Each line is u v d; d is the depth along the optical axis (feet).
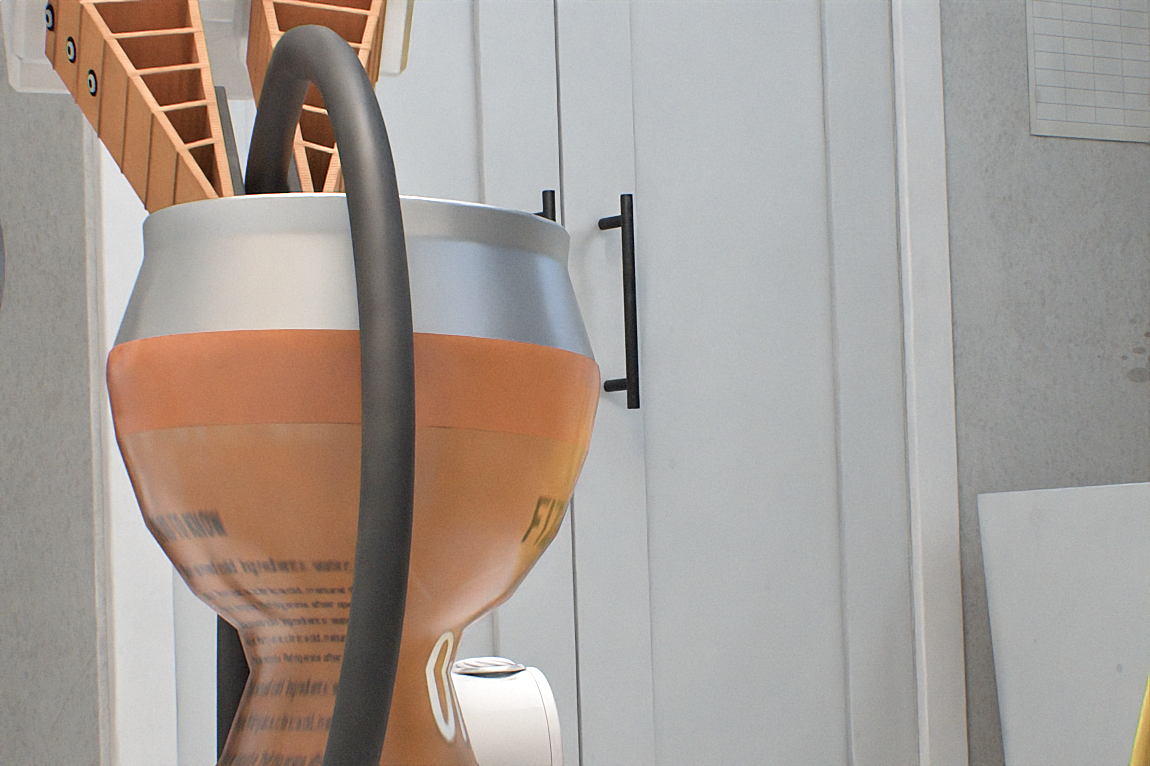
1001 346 11.036
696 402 10.159
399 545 1.186
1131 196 11.506
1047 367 11.180
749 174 10.352
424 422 1.256
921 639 10.669
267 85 1.498
